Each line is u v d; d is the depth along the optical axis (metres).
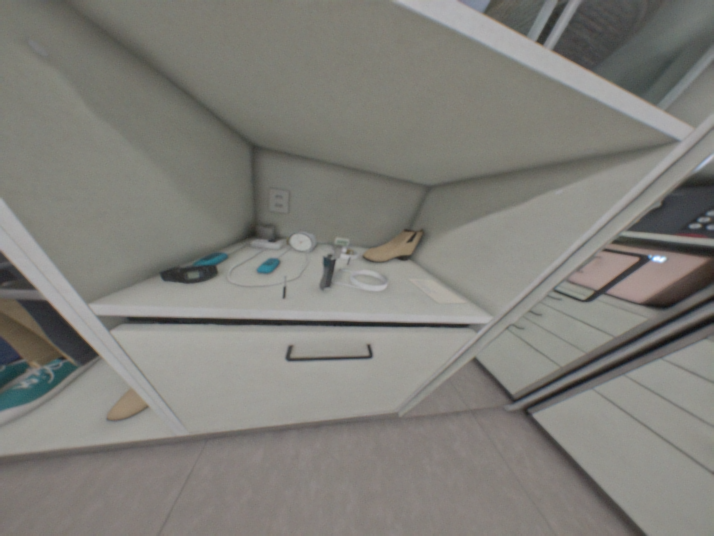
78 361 0.461
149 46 0.208
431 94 0.205
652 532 0.492
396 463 0.601
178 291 0.284
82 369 0.630
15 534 0.386
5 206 0.157
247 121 0.382
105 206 0.227
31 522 0.402
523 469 0.644
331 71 0.197
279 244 0.590
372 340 0.369
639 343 0.544
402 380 0.517
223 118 0.389
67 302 0.221
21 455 0.455
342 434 0.653
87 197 0.209
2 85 0.145
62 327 0.419
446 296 0.449
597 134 0.224
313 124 0.340
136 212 0.265
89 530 0.404
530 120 0.220
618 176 0.253
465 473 0.607
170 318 0.294
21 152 0.160
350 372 0.441
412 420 0.738
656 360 0.532
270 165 0.617
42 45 0.160
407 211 0.787
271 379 0.406
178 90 0.294
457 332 0.404
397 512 0.502
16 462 0.475
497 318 0.387
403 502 0.522
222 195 0.467
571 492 0.606
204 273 0.317
